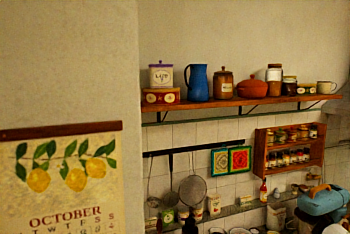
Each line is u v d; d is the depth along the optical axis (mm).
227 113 1370
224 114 1364
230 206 1466
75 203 581
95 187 593
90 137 568
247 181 1501
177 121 1248
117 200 620
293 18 1428
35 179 540
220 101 1125
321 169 1668
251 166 1493
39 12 493
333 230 899
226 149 1359
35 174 538
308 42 1502
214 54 1276
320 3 1485
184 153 1302
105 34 546
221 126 1360
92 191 592
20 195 534
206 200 1410
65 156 555
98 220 610
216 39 1266
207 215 1376
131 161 620
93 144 574
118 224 632
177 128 1261
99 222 612
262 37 1370
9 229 537
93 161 580
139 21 1106
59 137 543
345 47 1631
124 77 578
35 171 537
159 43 1158
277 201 1519
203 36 1236
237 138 1416
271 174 1567
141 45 1128
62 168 557
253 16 1325
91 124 557
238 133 1413
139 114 608
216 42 1269
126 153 612
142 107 966
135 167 627
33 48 499
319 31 1521
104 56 553
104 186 601
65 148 552
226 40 1288
